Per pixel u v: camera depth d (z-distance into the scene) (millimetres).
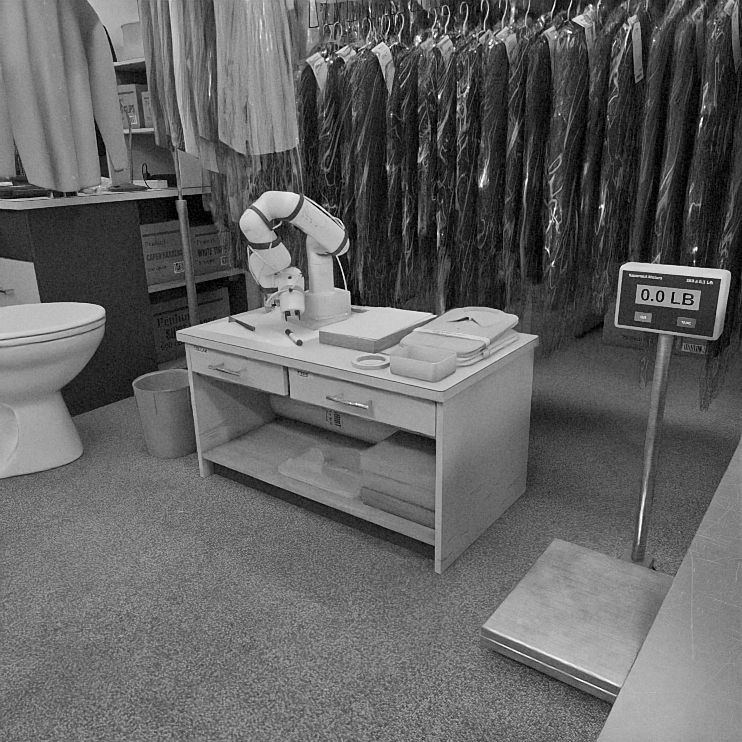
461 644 1468
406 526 1760
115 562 1788
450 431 1611
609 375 3147
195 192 3076
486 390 1738
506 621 1420
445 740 1229
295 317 2143
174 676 1393
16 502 2107
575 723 1258
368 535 1891
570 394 2920
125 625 1548
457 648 1456
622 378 3103
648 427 1541
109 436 2588
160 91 1912
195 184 3073
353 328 1907
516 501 2054
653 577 1551
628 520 1936
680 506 2003
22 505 2089
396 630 1515
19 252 2598
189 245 2675
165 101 1932
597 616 1428
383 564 1758
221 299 3474
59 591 1672
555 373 3191
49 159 2413
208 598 1637
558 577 1560
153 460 2378
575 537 1858
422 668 1402
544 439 2481
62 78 2354
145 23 1878
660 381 1491
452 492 1681
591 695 1322
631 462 2287
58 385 2255
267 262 1972
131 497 2126
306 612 1581
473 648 1455
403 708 1302
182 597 1642
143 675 1397
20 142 2270
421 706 1306
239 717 1289
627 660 1303
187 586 1684
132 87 3084
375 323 1956
